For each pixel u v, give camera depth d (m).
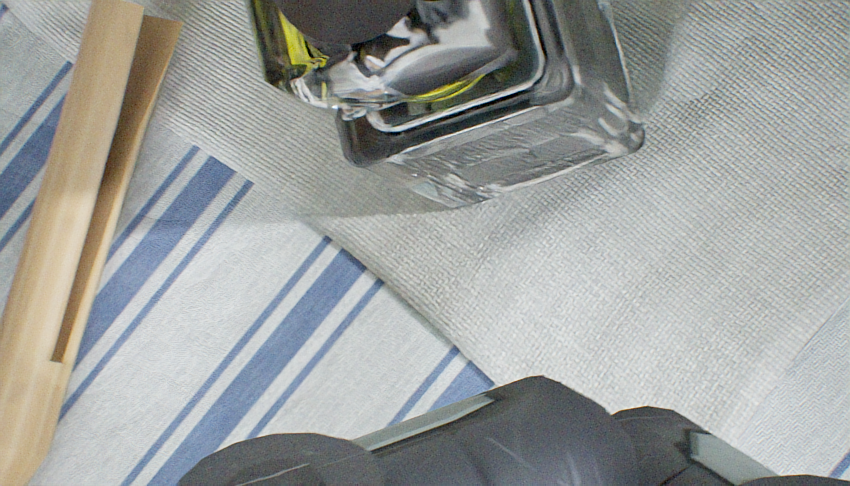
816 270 0.312
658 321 0.319
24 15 0.362
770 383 0.311
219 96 0.348
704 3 0.324
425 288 0.332
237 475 0.147
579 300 0.324
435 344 0.332
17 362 0.337
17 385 0.336
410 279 0.333
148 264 0.349
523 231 0.328
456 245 0.331
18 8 0.363
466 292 0.329
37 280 0.337
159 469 0.343
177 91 0.351
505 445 0.150
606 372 0.321
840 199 0.313
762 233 0.316
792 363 0.314
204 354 0.344
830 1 0.316
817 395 0.312
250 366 0.341
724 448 0.168
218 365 0.343
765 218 0.317
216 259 0.346
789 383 0.313
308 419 0.336
